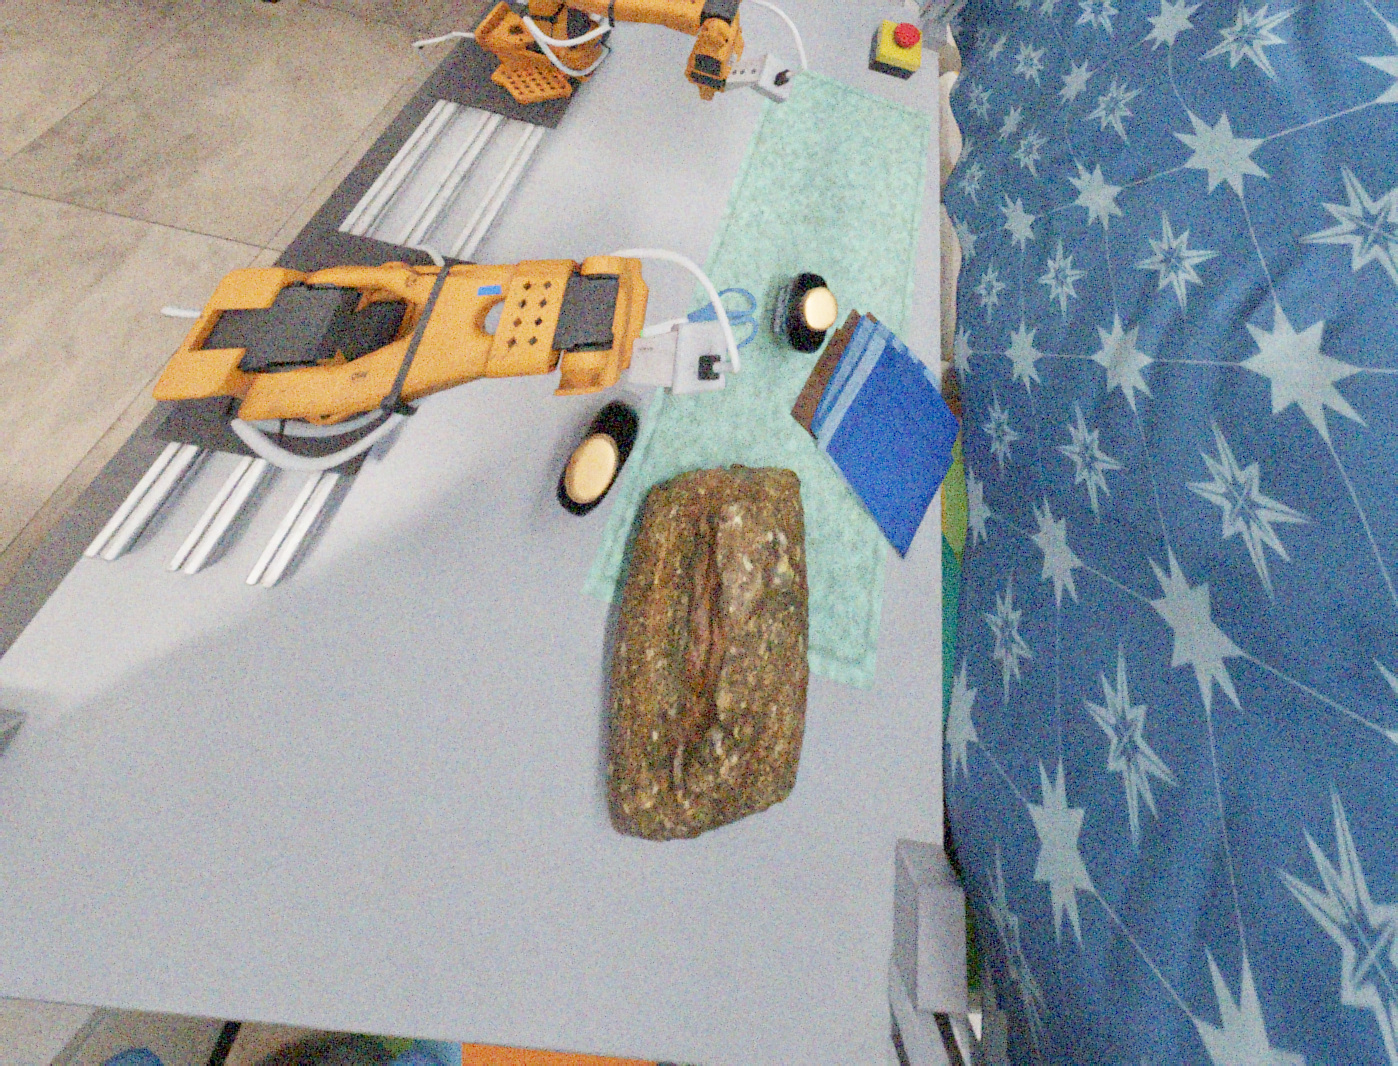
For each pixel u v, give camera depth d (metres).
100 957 0.246
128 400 0.861
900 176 0.620
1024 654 0.330
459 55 0.577
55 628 0.296
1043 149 0.454
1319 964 0.177
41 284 0.919
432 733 0.306
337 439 0.353
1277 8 0.287
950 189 0.611
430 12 1.448
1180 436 0.277
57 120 1.073
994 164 0.530
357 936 0.264
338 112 1.223
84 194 1.011
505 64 0.540
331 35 1.334
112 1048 0.383
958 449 1.123
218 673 0.300
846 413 0.446
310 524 0.332
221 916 0.258
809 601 0.378
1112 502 0.305
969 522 0.431
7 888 0.250
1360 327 0.216
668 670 0.293
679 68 0.639
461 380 0.229
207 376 0.201
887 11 0.802
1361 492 0.202
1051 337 0.389
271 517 0.340
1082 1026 0.228
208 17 1.282
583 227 0.498
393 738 0.302
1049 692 0.304
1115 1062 0.213
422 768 0.298
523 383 0.415
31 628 0.294
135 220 1.006
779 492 0.374
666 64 0.637
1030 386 0.397
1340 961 0.173
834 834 0.320
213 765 0.282
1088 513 0.320
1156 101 0.347
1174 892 0.219
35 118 1.066
